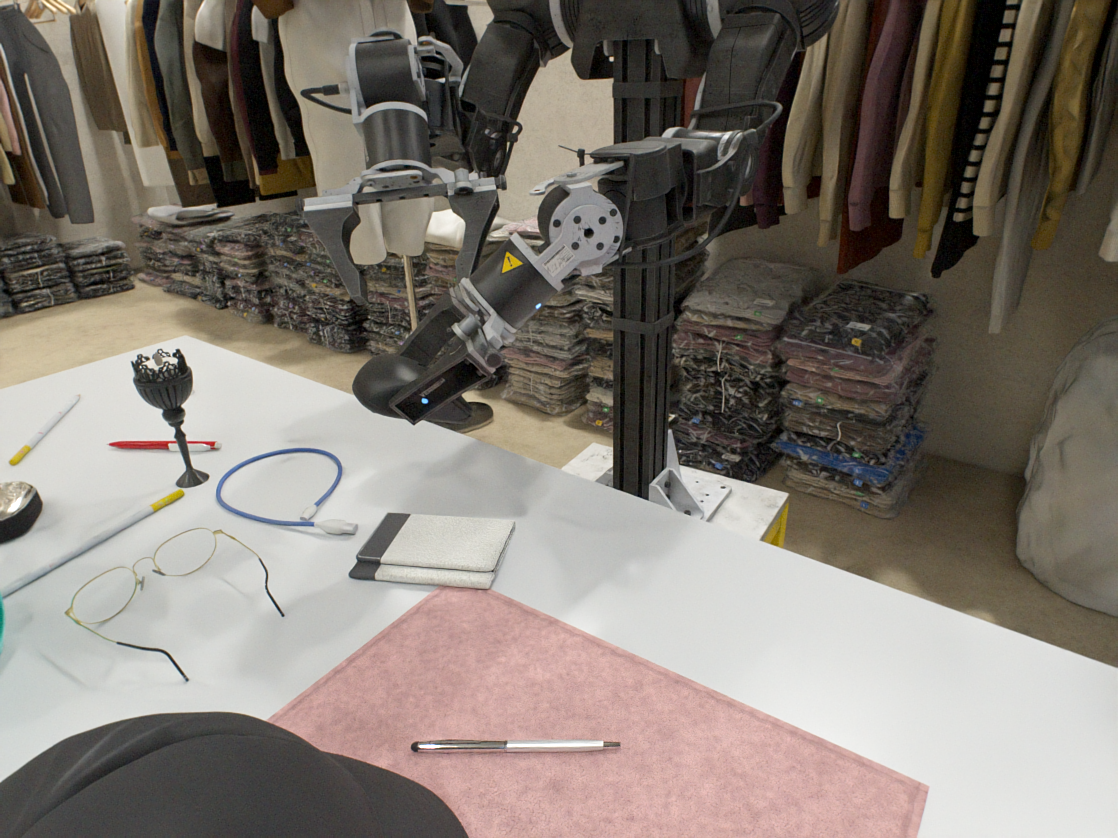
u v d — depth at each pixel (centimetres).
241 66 272.2
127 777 28.0
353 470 81.9
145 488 79.5
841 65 150.1
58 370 307.8
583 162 60.3
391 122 61.0
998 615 159.7
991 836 41.8
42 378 109.4
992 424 210.4
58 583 65.0
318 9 181.3
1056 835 41.8
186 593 63.3
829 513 196.9
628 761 46.7
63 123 370.2
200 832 27.3
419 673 54.0
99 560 68.0
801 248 226.3
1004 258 153.5
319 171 200.0
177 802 27.8
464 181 61.1
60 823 26.4
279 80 266.7
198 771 29.2
